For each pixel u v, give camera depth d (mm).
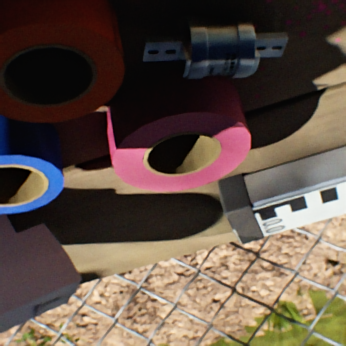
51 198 398
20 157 360
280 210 463
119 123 368
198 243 543
